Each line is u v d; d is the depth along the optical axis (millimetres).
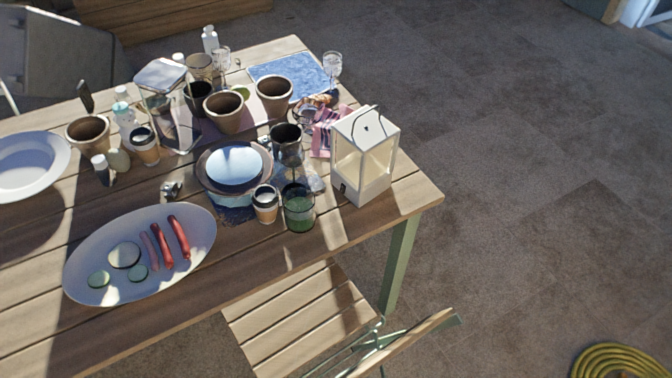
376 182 1184
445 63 2883
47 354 947
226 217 1176
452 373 1662
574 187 2244
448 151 2386
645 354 1702
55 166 1252
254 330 1250
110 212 1182
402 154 1336
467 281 1903
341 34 3071
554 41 3067
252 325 1259
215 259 1099
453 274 1923
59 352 950
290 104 1469
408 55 2931
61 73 2134
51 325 987
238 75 1560
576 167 2331
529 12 3302
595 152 2402
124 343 965
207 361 1673
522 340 1746
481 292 1872
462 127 2506
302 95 1495
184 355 1685
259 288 1063
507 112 2593
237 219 1172
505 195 2203
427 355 1702
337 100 1486
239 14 3122
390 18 3213
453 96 2675
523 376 1660
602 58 2952
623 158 2378
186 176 1265
